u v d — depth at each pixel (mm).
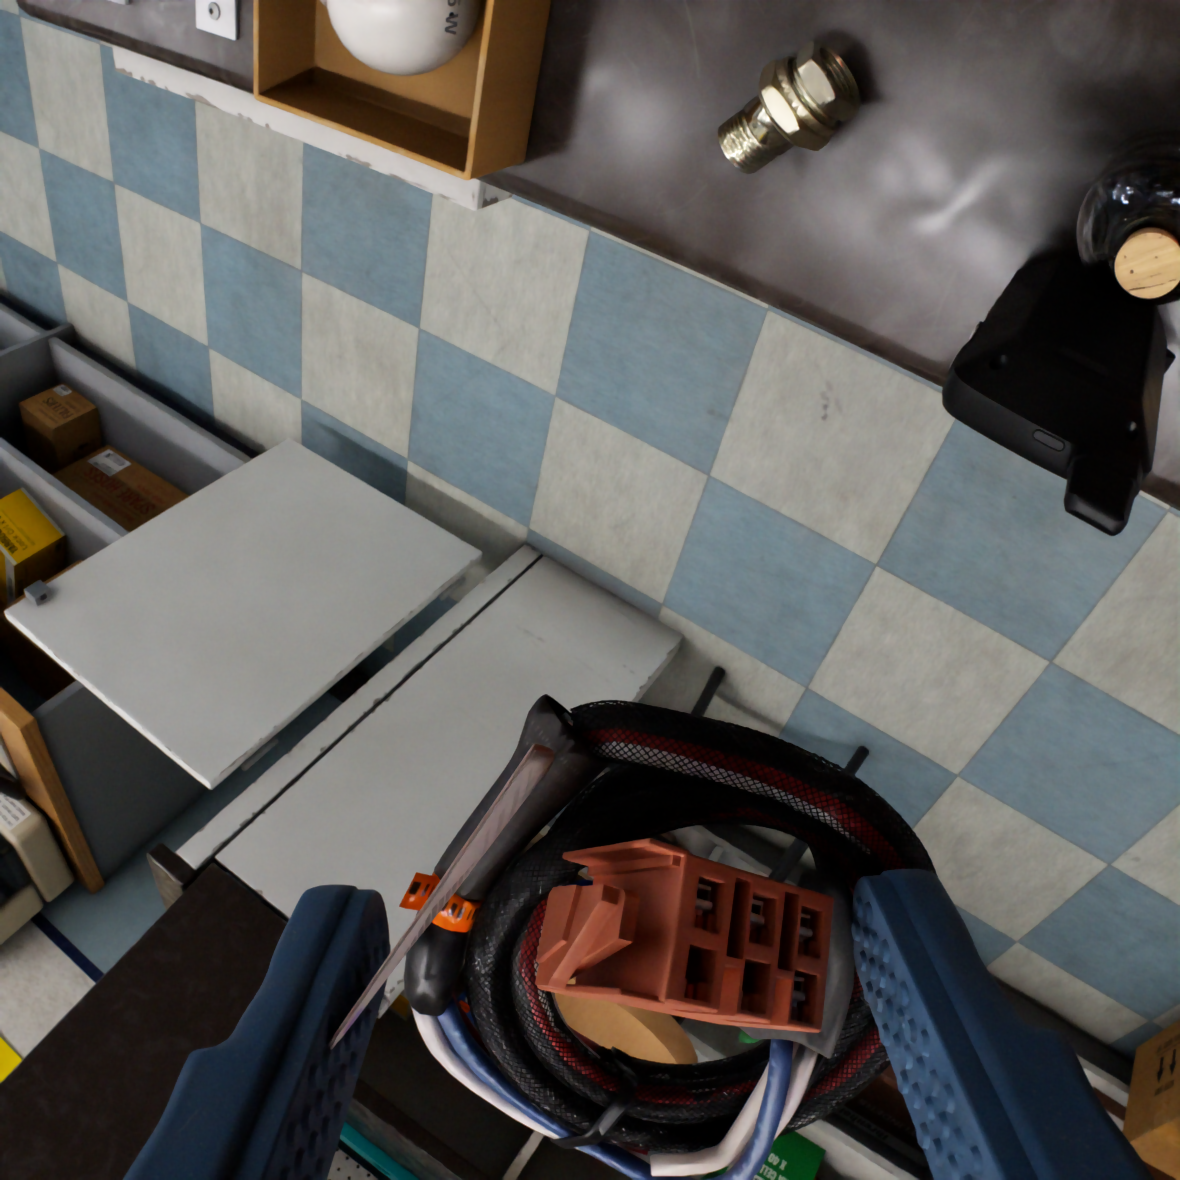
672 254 363
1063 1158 75
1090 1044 1657
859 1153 1422
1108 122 254
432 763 1385
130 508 2158
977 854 1576
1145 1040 1588
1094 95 252
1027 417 208
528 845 1805
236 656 1425
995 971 1711
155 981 1089
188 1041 1050
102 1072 1011
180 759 1276
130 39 453
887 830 131
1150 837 1355
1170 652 1184
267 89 381
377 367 1734
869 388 1232
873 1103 1625
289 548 1615
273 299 1788
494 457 1696
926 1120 94
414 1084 1655
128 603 1456
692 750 129
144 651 1395
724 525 1497
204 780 1263
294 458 1794
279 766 1329
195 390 2110
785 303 349
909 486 1278
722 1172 1425
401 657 1520
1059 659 1288
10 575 1904
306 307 1749
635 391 1447
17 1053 1564
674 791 130
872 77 284
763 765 128
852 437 1287
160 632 1428
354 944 116
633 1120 144
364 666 2359
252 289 1806
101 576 1485
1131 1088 1541
